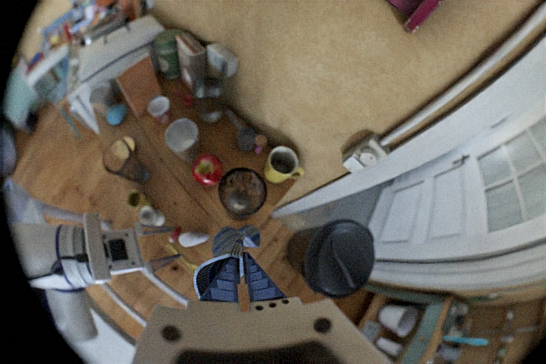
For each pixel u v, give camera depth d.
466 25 0.105
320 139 0.398
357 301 1.112
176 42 0.370
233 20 0.297
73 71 0.238
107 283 0.401
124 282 0.498
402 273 0.807
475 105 0.148
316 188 0.561
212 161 0.370
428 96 0.198
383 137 0.284
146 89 0.343
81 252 0.062
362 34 0.199
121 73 0.229
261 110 0.459
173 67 0.434
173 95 0.456
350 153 0.336
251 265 0.093
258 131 0.542
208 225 0.356
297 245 0.960
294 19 0.236
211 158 0.372
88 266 0.065
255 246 0.338
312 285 0.657
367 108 0.276
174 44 0.369
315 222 1.345
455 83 0.160
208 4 0.293
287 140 0.479
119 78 0.230
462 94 0.161
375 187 1.790
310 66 0.286
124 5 0.340
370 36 0.195
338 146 0.378
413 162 0.270
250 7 0.255
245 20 0.283
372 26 0.183
